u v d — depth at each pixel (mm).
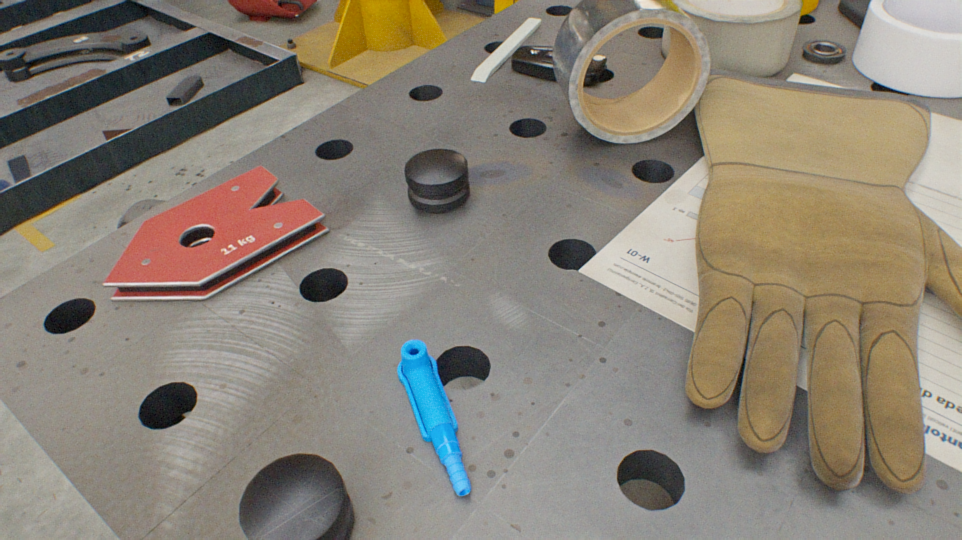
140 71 2419
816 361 283
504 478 271
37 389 318
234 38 2480
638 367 310
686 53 432
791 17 488
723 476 266
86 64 2640
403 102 516
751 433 263
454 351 328
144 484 277
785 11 493
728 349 289
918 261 314
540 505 261
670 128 450
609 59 554
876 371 275
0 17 2935
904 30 467
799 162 398
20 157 2099
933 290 316
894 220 329
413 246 384
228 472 279
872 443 258
